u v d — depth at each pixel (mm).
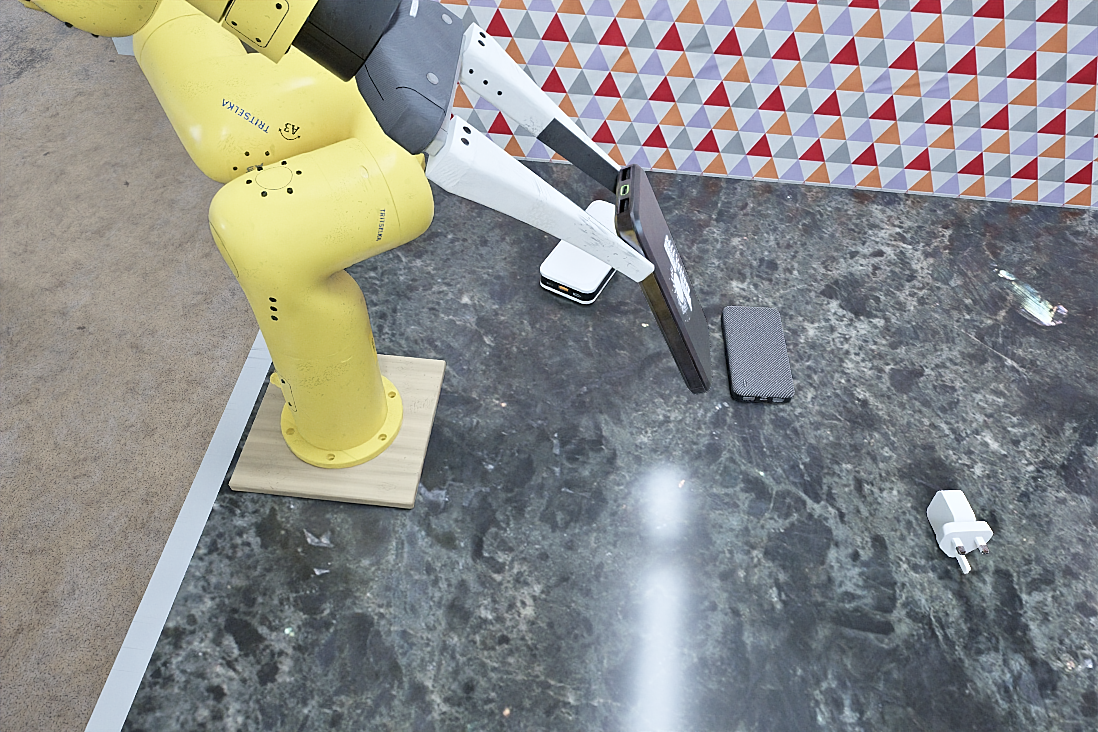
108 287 2179
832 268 1045
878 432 885
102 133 2601
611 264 431
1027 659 733
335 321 689
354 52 364
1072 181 1105
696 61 1024
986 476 854
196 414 1929
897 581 776
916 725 694
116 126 2626
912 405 910
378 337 948
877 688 712
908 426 891
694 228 1086
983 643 741
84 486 1799
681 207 1112
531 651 723
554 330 964
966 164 1101
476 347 943
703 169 1149
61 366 2007
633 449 861
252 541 781
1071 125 1041
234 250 607
